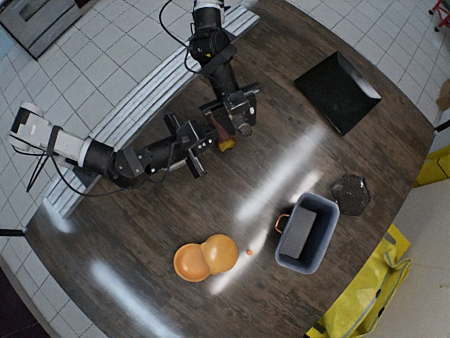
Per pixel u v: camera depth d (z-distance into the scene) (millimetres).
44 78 1964
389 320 886
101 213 860
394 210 852
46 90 1937
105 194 508
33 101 1921
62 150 451
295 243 834
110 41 2015
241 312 793
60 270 816
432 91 1919
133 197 871
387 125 918
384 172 881
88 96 1910
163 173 887
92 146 464
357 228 843
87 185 833
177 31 2017
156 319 787
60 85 1941
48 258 824
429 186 1398
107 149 478
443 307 638
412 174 878
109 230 849
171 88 912
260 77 955
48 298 1588
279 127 916
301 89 945
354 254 825
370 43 2005
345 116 914
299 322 780
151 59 1964
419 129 915
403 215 1499
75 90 1925
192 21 2037
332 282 807
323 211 792
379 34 2033
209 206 865
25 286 1599
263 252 833
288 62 968
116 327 777
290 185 876
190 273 813
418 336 645
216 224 853
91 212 861
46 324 1507
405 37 2041
